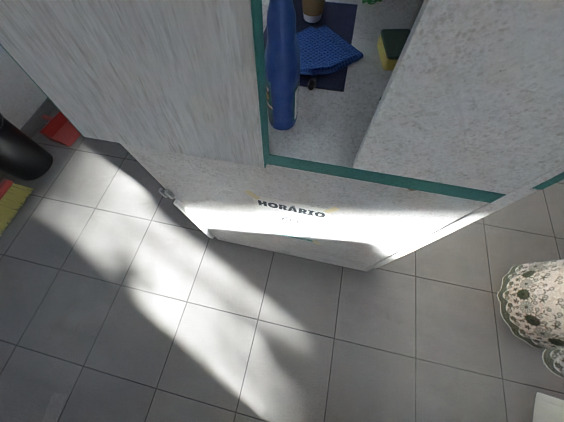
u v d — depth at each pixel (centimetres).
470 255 110.7
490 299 102.7
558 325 79.0
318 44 51.6
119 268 112.3
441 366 93.2
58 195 129.5
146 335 100.4
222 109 31.2
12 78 132.6
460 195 40.1
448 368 92.9
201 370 94.8
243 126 32.8
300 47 51.4
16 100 136.4
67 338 100.6
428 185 39.5
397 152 34.2
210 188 61.2
